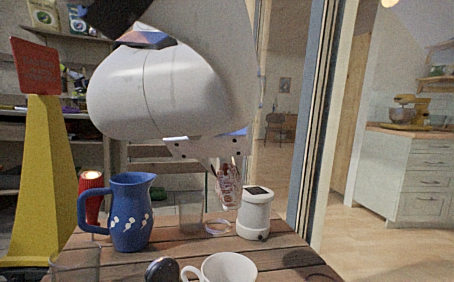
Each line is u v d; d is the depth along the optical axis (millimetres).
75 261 558
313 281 541
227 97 163
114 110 196
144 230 591
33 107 1378
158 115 193
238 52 139
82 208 550
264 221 679
